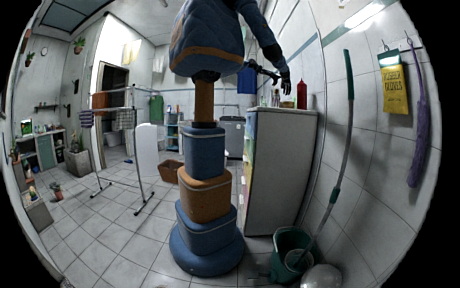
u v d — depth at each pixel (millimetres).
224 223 661
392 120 209
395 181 163
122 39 1990
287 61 1263
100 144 1876
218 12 437
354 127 447
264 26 440
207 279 543
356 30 286
